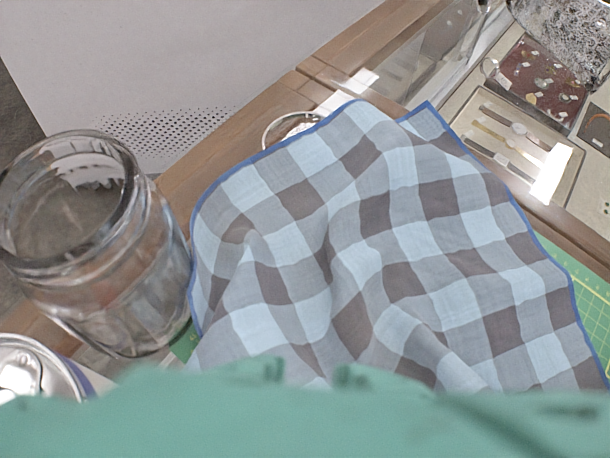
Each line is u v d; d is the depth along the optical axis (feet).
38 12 2.436
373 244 0.876
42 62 2.801
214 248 0.895
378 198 0.886
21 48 2.653
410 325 0.789
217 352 0.679
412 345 0.768
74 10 2.485
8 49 2.633
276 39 2.926
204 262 0.851
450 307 0.834
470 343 0.807
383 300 0.847
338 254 0.820
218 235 0.914
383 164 0.884
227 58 3.031
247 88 3.311
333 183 0.965
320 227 0.913
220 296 0.839
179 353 0.787
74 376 0.472
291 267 0.878
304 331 0.808
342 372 0.308
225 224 0.930
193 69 3.085
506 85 1.171
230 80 3.220
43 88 3.016
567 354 0.802
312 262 0.888
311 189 0.973
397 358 0.794
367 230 0.887
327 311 0.826
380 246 0.870
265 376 0.279
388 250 0.864
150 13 2.614
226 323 0.701
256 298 0.752
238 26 2.797
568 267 0.911
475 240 0.931
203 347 0.695
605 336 0.829
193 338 0.803
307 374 0.667
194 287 0.721
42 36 2.607
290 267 0.878
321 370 0.765
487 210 0.959
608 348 0.815
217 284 0.852
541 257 0.907
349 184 0.930
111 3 2.496
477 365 0.787
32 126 4.980
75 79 2.999
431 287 0.865
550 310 0.843
